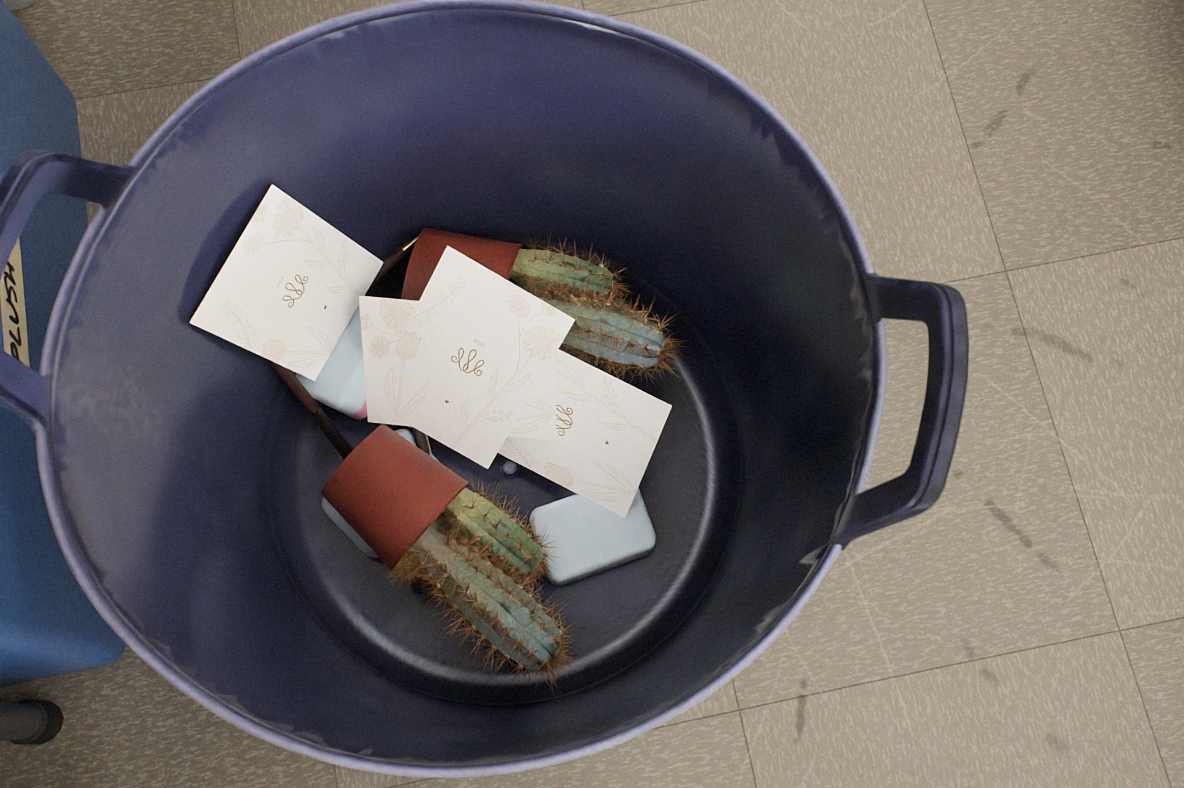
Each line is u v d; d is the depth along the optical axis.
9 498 0.764
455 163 0.892
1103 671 0.948
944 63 1.094
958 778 0.923
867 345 0.702
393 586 0.945
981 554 0.970
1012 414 1.004
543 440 0.929
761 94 1.080
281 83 0.753
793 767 0.921
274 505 0.940
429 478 0.864
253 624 0.785
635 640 0.936
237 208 0.803
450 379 0.913
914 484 0.624
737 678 0.938
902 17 1.106
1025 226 1.052
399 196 0.907
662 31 1.094
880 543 0.970
